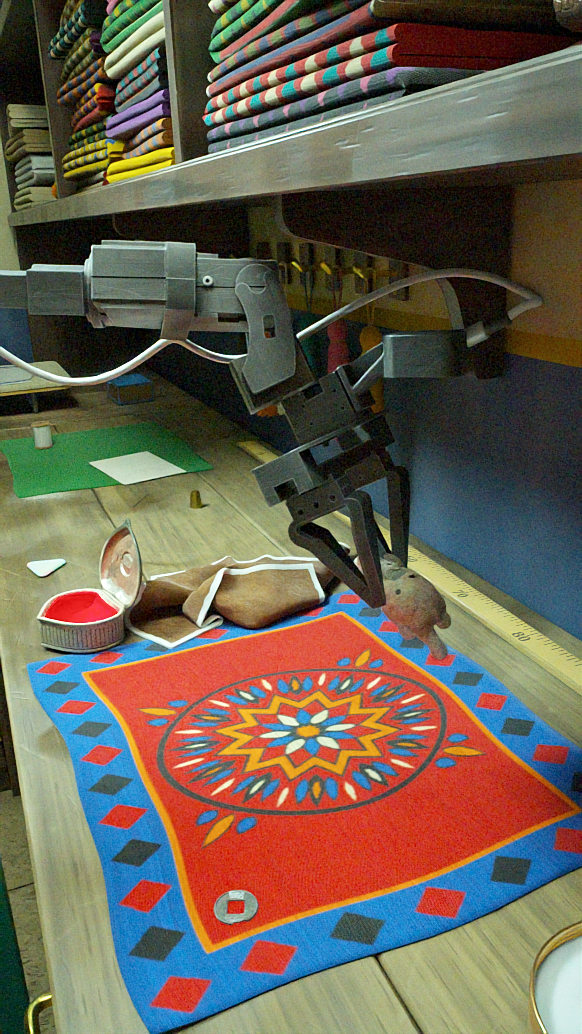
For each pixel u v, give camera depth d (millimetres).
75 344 2172
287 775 575
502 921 450
